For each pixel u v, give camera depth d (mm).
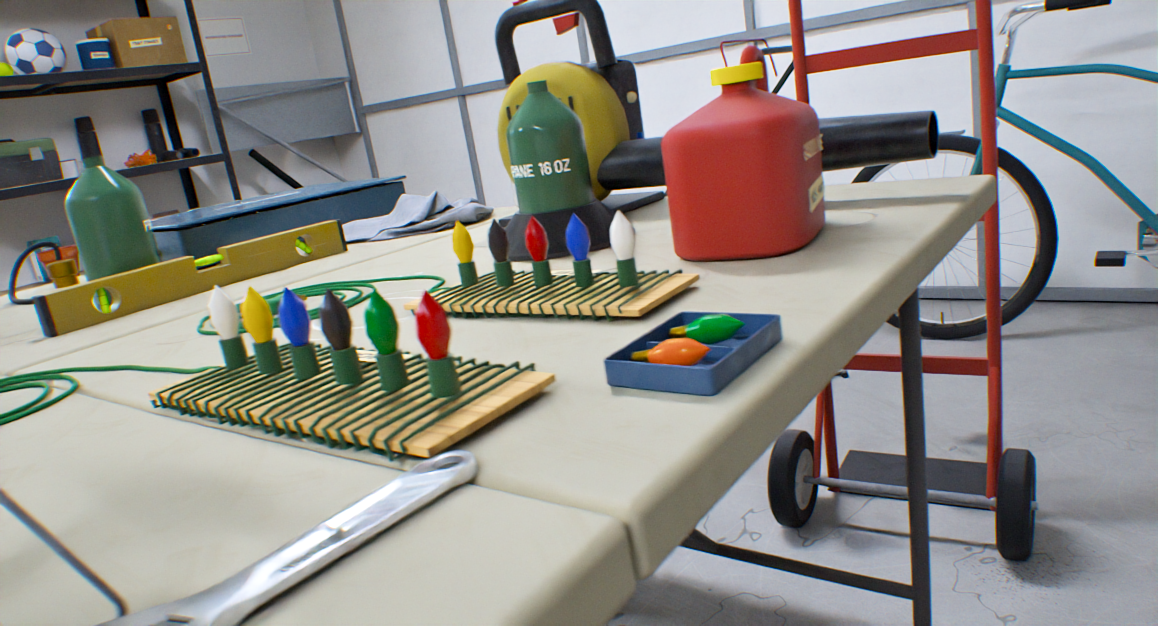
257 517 385
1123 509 1490
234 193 3766
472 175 4139
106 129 3701
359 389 504
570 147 949
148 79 3844
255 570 315
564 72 1144
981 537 1486
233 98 3855
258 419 491
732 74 784
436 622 282
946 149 2348
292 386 541
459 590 299
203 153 4095
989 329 1446
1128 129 2450
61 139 3542
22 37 3188
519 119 949
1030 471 1343
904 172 2890
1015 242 2743
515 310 677
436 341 453
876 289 615
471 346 621
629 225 653
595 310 629
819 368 513
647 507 346
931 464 1772
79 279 1464
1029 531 1318
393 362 486
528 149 944
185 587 330
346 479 413
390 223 1427
